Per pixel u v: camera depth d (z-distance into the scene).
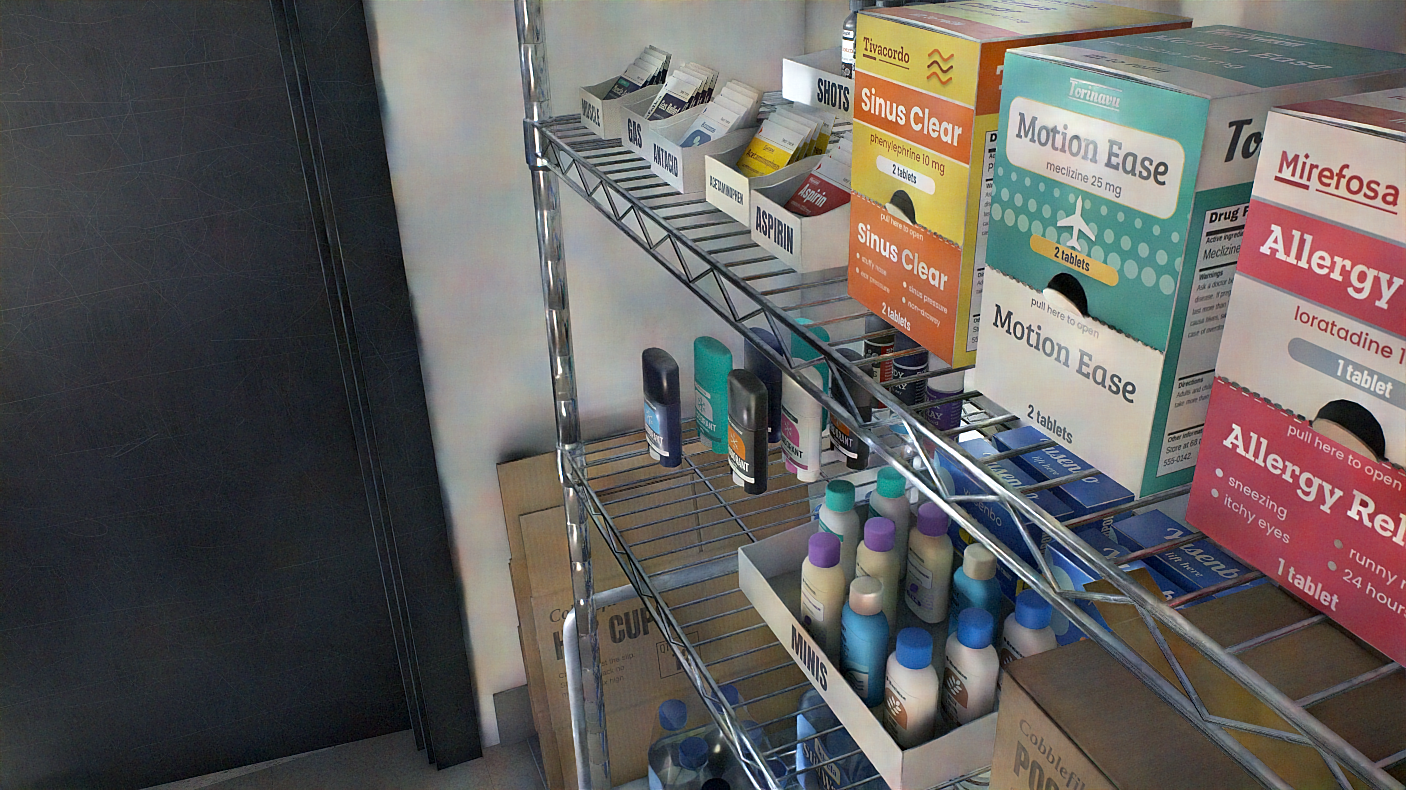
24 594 1.447
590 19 1.306
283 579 1.548
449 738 1.645
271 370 1.414
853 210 0.561
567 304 1.066
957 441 1.085
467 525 1.526
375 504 1.497
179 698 1.582
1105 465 0.414
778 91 1.070
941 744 0.705
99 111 1.230
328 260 1.336
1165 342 0.373
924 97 0.481
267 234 1.340
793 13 1.405
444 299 1.377
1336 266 0.311
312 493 1.505
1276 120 0.319
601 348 1.495
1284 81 0.351
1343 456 0.321
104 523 1.437
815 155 0.693
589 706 1.292
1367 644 0.646
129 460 1.411
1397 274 0.294
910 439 1.319
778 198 0.666
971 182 0.464
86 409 1.367
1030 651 0.734
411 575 1.503
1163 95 0.352
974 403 1.202
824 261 0.621
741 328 0.620
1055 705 0.602
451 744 1.651
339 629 1.610
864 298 0.568
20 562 1.427
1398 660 0.318
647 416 1.096
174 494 1.448
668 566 1.575
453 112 1.287
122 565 1.469
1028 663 0.633
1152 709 0.597
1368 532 0.319
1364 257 0.302
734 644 1.644
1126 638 0.649
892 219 0.527
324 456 1.486
